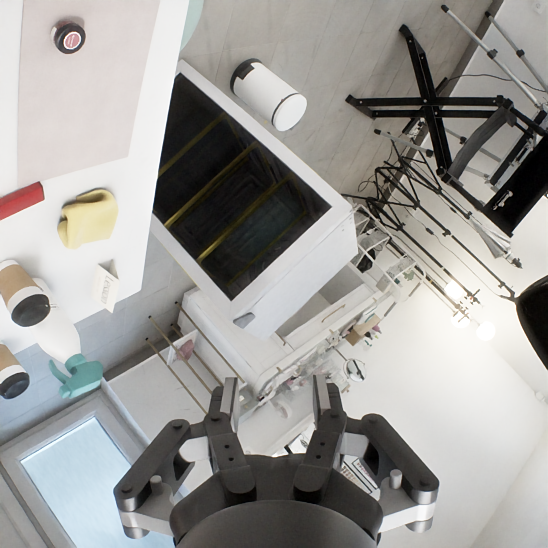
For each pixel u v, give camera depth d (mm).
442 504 3254
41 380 2683
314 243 1437
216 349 3047
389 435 223
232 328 3040
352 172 3633
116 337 2960
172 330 3475
